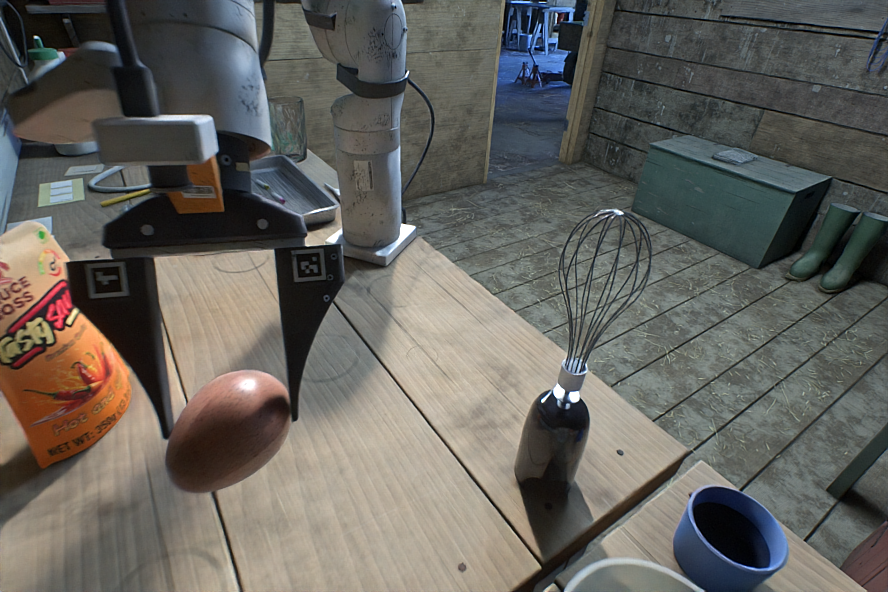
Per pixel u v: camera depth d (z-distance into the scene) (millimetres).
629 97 3356
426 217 2920
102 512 374
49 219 779
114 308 245
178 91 223
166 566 342
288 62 2277
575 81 3523
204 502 385
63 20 1618
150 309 251
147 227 244
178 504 382
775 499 1407
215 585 333
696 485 415
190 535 362
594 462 432
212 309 598
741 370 1875
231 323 576
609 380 1802
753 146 2779
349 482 406
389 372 521
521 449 395
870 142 2331
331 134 2584
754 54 2635
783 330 2108
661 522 386
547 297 2242
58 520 367
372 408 475
